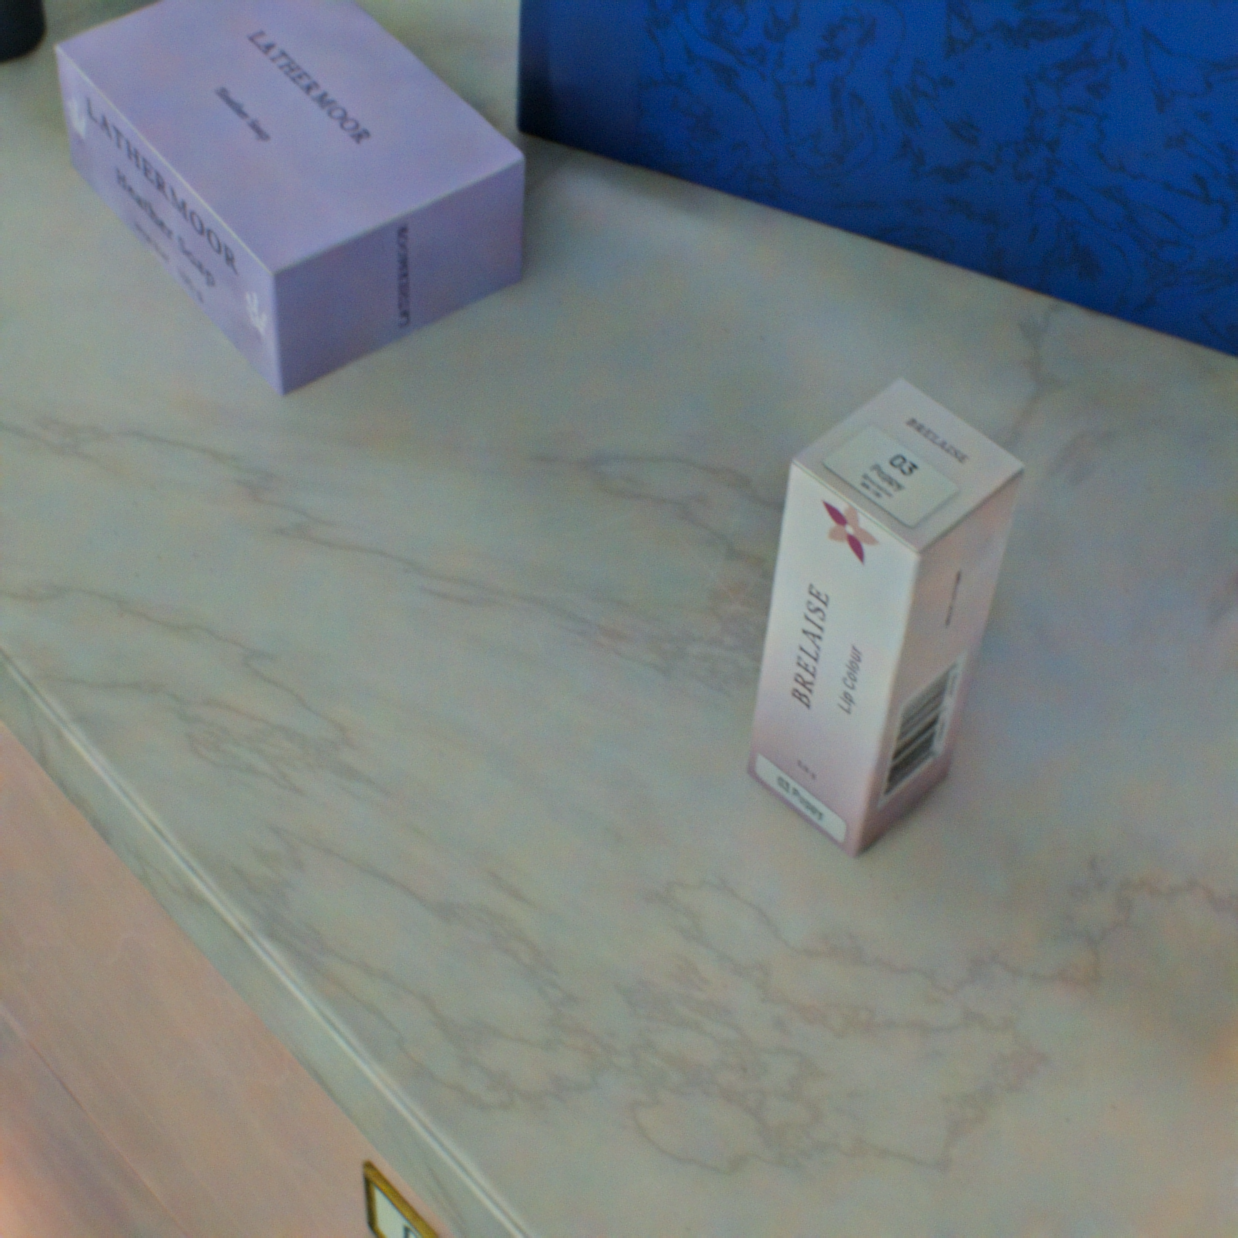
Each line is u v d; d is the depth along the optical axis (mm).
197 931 438
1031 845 434
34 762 481
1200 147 478
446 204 485
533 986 411
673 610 463
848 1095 401
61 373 494
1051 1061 407
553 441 489
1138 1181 393
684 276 521
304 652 453
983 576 393
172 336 502
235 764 436
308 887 421
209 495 475
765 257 526
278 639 454
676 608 464
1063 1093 403
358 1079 406
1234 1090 405
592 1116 396
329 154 489
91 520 470
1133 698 456
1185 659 462
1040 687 456
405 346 504
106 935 508
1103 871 431
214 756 437
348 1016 405
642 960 415
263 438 485
